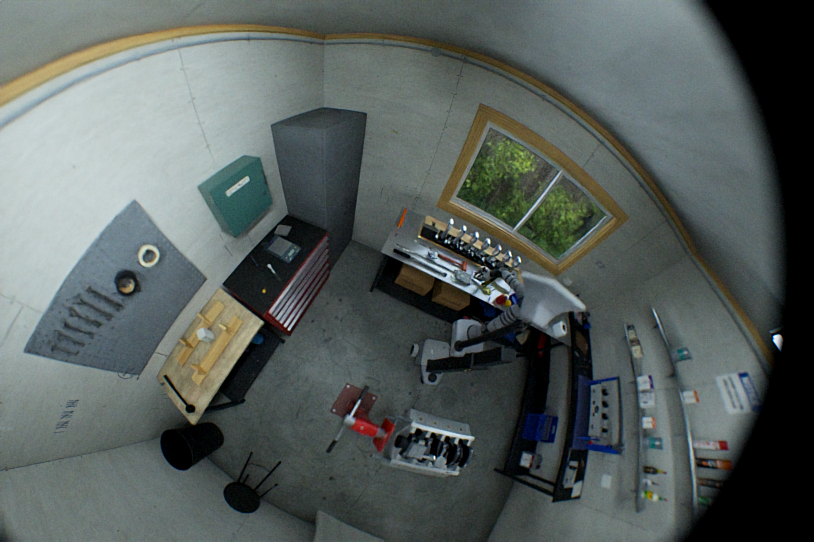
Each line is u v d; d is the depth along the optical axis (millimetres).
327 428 1378
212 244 1075
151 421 692
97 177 286
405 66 826
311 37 737
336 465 1120
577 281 1023
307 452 1200
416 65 785
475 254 1441
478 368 920
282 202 1601
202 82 477
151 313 720
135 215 509
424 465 614
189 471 629
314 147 1037
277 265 1407
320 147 1019
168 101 404
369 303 2208
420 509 685
